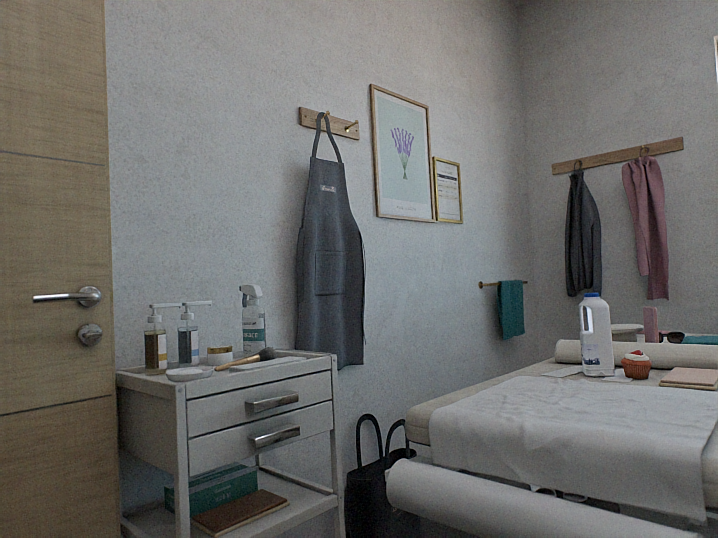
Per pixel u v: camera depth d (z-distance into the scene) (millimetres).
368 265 2086
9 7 1043
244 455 1106
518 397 1186
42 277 1054
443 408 1121
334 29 2029
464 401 1188
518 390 1270
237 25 1682
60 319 1074
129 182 1383
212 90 1595
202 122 1561
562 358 1661
